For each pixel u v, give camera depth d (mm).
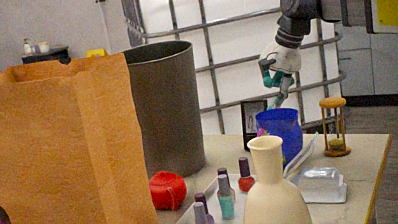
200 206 849
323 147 1204
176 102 1119
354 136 1231
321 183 957
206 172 1199
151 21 2496
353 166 1078
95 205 807
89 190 800
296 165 957
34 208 868
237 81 2575
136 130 895
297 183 976
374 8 846
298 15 1083
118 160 867
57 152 797
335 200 946
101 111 841
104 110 845
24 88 782
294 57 1129
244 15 2463
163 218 1023
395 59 3459
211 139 1408
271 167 757
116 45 5271
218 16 2482
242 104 1264
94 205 808
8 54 6079
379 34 3456
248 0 2482
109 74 848
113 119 853
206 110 2554
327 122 2653
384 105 3657
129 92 885
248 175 1038
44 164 822
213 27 2492
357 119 3497
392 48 3446
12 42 5982
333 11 967
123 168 878
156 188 1046
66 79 747
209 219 926
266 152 748
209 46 2489
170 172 1184
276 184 766
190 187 1137
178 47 1282
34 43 5818
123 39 5204
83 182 798
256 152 756
